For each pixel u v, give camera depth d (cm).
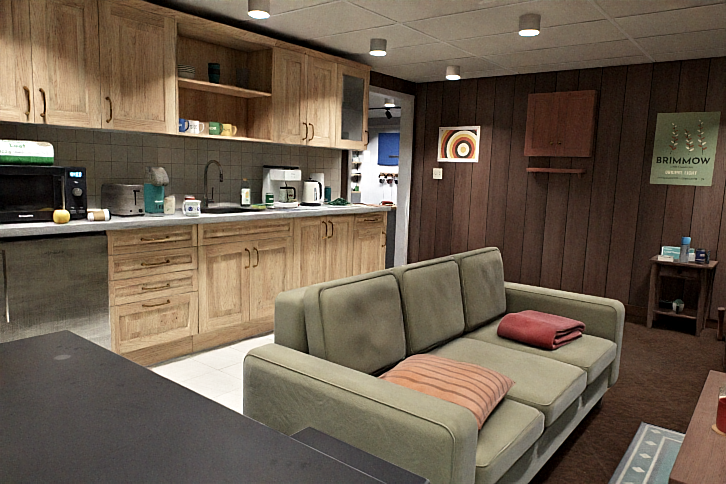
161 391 41.3
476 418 158.7
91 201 335.3
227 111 405.3
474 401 164.2
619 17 337.4
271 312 389.5
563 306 285.9
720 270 442.0
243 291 366.4
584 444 247.0
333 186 514.6
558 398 198.4
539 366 222.6
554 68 502.2
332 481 30.2
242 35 373.0
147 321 311.9
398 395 151.5
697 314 421.9
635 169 475.3
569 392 207.3
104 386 41.9
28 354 48.2
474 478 145.8
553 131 508.2
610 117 484.5
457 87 577.2
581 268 511.8
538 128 517.7
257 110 412.5
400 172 618.8
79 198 285.9
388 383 159.8
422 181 615.0
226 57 399.2
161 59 328.8
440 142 595.7
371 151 1041.4
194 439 34.3
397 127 998.7
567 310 284.7
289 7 338.5
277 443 34.2
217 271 347.4
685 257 425.4
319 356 185.6
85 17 290.7
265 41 389.4
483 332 270.1
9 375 43.4
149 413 37.6
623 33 371.6
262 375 179.3
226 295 355.4
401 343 217.3
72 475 29.9
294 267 403.1
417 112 611.3
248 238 364.7
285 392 172.6
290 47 408.5
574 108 495.2
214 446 33.5
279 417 175.4
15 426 35.2
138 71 317.6
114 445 33.3
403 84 588.4
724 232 438.1
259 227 372.0
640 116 469.3
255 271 373.0
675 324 457.7
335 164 513.3
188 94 377.6
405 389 155.8
